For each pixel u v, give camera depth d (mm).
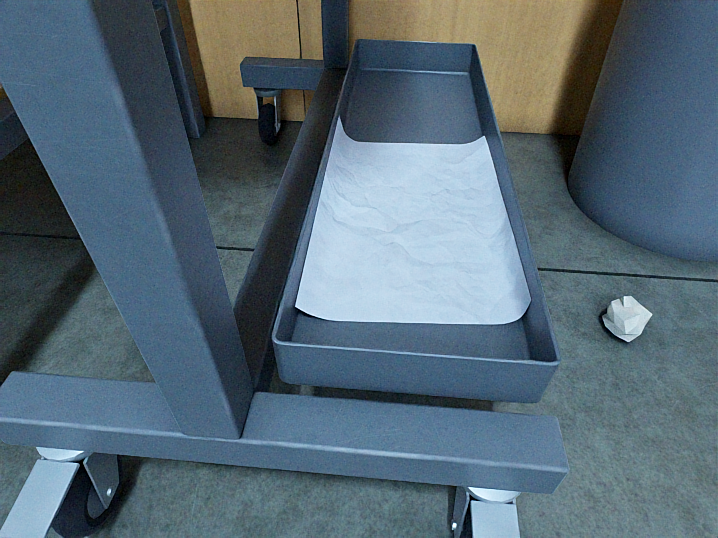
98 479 371
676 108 556
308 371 326
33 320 568
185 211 202
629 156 629
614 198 672
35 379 342
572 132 920
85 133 159
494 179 511
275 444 310
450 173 545
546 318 326
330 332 373
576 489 430
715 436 469
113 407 327
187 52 822
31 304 586
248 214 727
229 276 627
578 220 725
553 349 309
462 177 540
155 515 410
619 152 640
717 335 563
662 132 580
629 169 635
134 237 191
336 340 368
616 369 526
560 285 621
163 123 178
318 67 790
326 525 405
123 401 330
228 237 686
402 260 435
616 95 625
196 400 277
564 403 494
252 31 843
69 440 332
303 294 383
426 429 317
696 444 463
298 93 914
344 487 429
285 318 339
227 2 813
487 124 584
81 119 156
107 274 208
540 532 403
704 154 562
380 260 435
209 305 238
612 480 436
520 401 328
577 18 783
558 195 774
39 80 148
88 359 528
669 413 487
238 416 301
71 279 619
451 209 494
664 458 452
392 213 488
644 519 412
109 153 164
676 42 528
